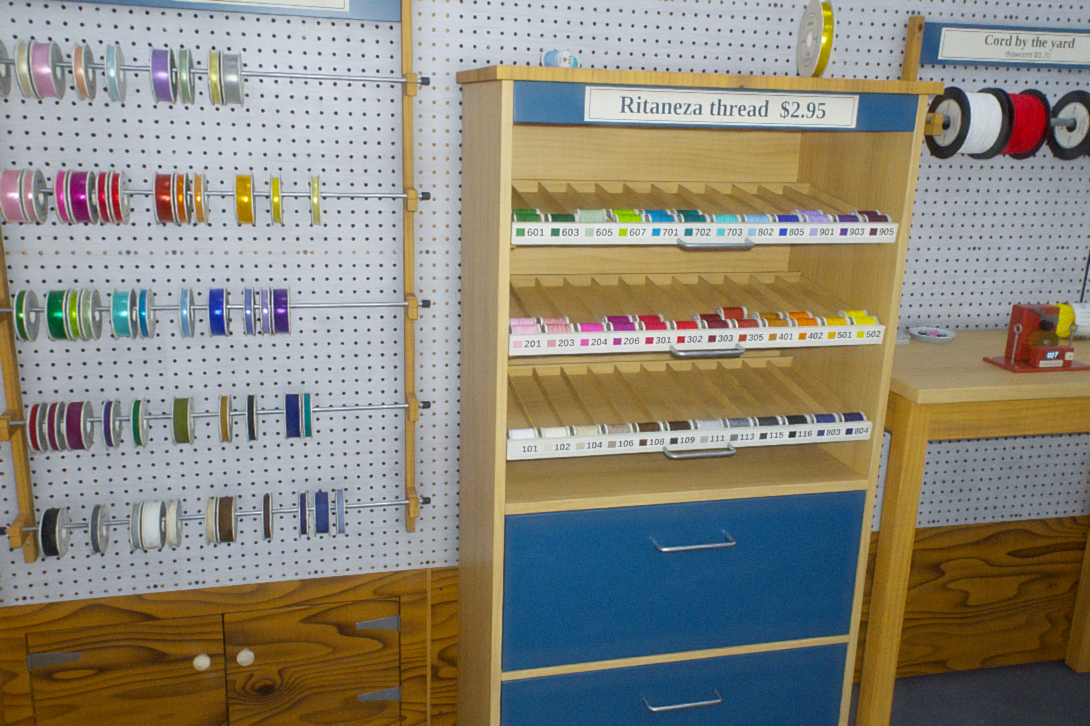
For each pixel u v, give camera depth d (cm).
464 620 195.0
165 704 194.2
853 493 174.1
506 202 144.8
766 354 204.9
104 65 154.6
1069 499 237.1
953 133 188.1
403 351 187.0
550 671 168.4
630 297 178.8
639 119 146.4
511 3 174.9
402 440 191.7
